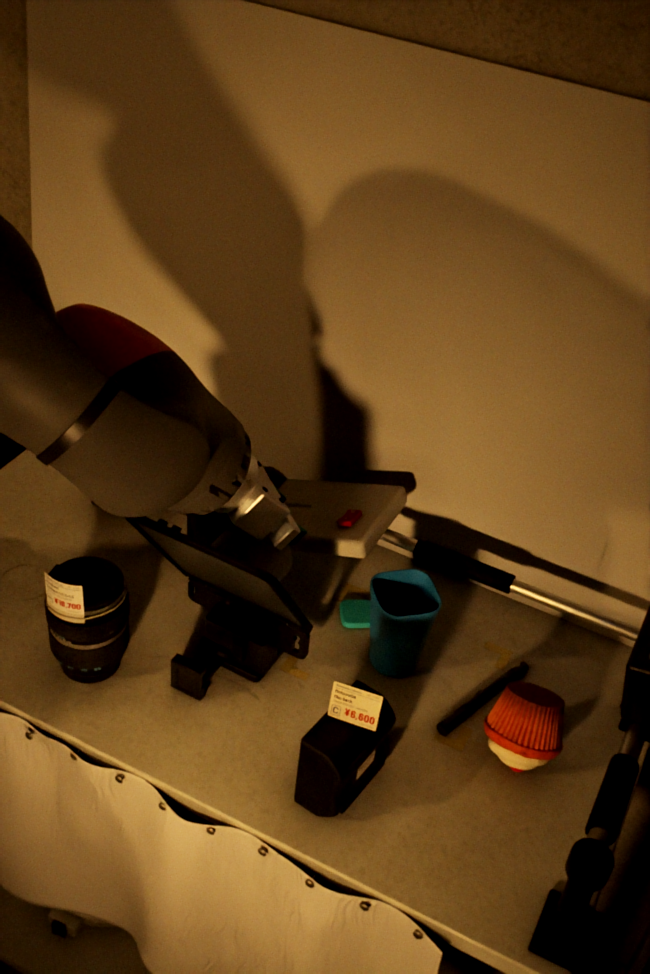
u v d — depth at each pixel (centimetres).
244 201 112.9
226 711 105.2
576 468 110.3
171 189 116.1
